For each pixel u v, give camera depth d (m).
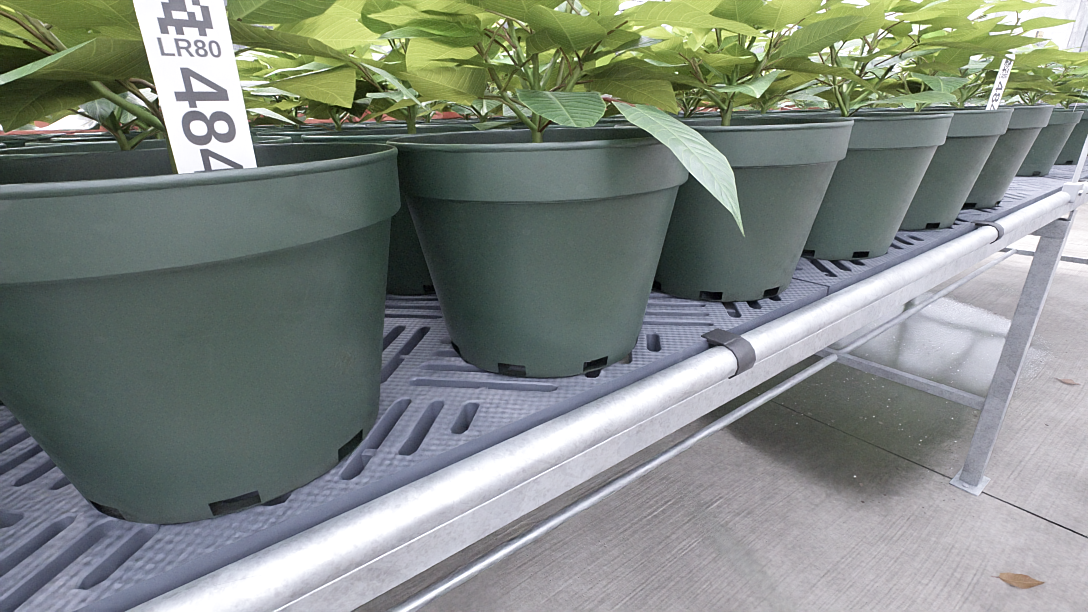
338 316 0.227
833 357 1.512
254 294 0.191
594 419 0.301
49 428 0.198
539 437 0.283
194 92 0.166
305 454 0.239
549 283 0.301
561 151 0.260
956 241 0.638
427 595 0.805
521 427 0.300
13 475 0.263
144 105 0.397
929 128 0.499
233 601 0.197
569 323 0.318
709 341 0.390
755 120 0.546
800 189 0.411
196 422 0.202
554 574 1.109
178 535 0.222
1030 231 0.840
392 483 0.257
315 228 0.196
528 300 0.308
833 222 0.551
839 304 0.462
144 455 0.203
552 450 0.282
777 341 0.404
